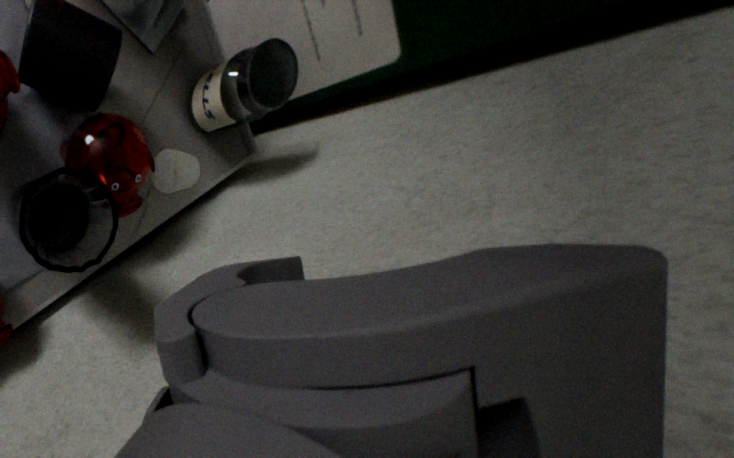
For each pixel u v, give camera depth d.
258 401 0.064
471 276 0.065
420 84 0.372
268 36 0.448
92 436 0.209
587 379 0.058
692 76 0.179
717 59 0.179
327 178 0.313
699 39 0.198
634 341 0.059
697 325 0.103
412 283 0.069
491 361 0.056
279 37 0.437
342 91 0.415
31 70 0.288
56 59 0.279
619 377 0.059
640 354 0.060
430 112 0.307
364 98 0.435
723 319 0.101
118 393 0.229
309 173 0.344
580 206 0.155
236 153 0.429
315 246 0.240
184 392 0.075
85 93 0.305
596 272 0.056
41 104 0.351
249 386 0.070
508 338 0.055
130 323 0.297
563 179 0.171
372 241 0.212
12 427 0.267
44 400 0.273
